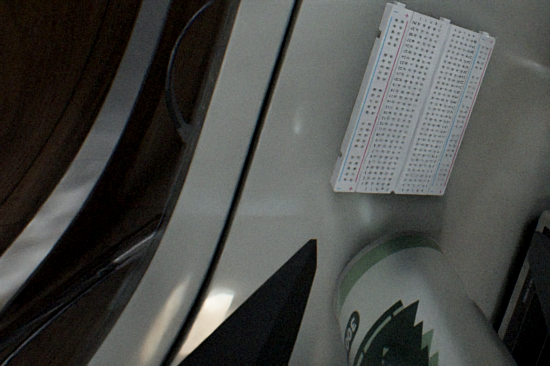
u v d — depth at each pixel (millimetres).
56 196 812
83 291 362
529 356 224
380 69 162
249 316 76
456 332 145
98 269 212
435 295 161
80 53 870
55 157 902
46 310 210
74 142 905
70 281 218
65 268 968
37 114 875
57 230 828
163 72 935
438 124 184
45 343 1002
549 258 103
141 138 949
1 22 829
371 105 164
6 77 849
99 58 882
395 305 157
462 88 186
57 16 847
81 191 822
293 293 83
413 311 153
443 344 140
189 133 360
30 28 840
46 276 961
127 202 973
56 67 864
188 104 976
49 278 964
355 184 170
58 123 888
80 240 961
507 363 141
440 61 176
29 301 966
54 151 899
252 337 72
